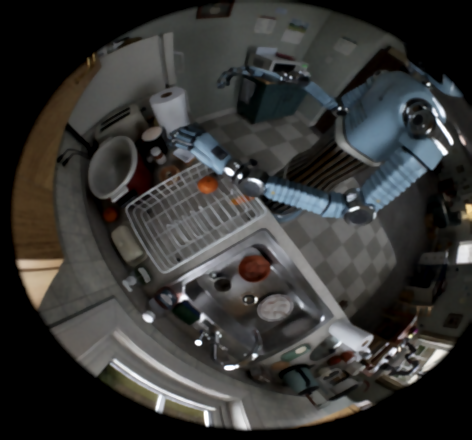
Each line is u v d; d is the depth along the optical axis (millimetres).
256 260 717
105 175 406
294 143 1800
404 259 1904
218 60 737
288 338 528
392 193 273
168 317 435
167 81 425
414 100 121
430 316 823
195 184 539
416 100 118
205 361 333
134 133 465
